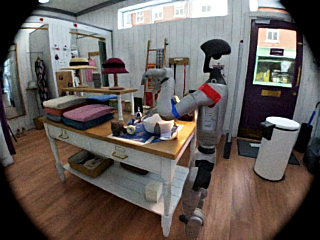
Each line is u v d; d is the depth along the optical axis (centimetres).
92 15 333.4
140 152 86.0
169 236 102.3
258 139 253.2
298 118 213.5
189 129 103.6
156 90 72.8
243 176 165.6
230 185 152.8
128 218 117.0
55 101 118.8
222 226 108.1
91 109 115.2
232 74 244.1
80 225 107.1
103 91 118.0
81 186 150.4
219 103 60.6
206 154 74.8
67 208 121.8
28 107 292.1
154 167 84.6
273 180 152.2
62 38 225.4
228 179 162.1
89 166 152.4
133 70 326.8
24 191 132.6
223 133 277.5
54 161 191.7
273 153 146.4
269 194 135.5
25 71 274.4
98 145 101.9
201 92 54.3
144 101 306.9
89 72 371.6
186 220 87.7
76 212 118.8
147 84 321.2
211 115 63.8
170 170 79.4
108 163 153.0
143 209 126.2
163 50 279.2
